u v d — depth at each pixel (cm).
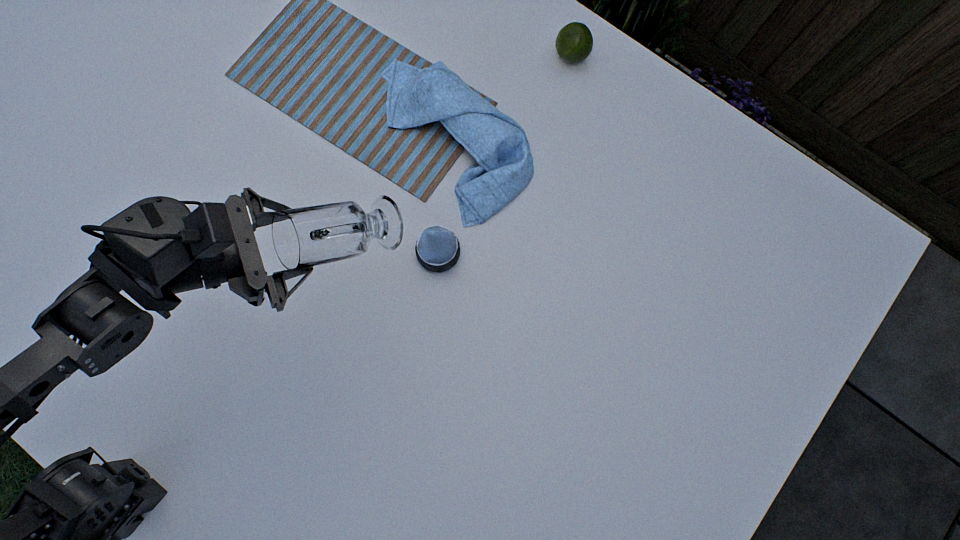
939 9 130.5
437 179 98.5
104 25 104.0
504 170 95.1
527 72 104.9
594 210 98.6
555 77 104.9
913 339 173.5
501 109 102.8
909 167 168.5
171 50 103.3
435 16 107.2
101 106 100.0
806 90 170.8
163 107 100.4
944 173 162.8
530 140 101.5
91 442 86.0
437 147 100.0
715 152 102.3
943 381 170.6
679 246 97.5
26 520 63.3
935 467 164.2
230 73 102.1
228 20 105.3
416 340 91.8
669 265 96.6
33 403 50.0
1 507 152.3
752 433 90.1
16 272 92.1
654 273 96.2
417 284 94.1
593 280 95.4
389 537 84.3
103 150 97.9
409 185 98.0
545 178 99.8
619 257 96.6
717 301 95.3
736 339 93.8
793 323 94.9
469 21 107.2
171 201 54.0
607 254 96.7
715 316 94.7
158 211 53.0
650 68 106.1
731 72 183.1
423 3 107.8
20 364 48.9
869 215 100.3
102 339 51.0
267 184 97.5
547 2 108.9
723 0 164.9
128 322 52.9
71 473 68.9
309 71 102.8
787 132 187.5
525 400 90.1
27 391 48.4
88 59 102.2
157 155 98.1
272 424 87.7
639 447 88.9
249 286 60.9
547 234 97.2
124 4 105.3
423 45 105.5
